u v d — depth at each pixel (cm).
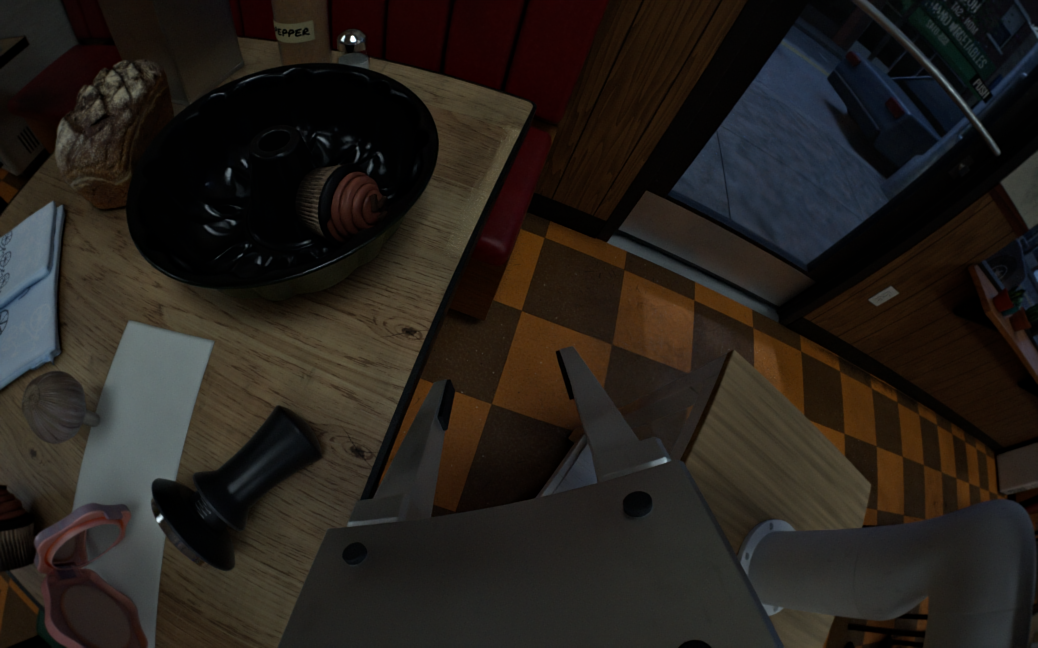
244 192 31.1
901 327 112.0
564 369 16.0
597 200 121.4
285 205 26.7
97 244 25.7
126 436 20.4
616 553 6.2
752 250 122.2
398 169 33.5
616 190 115.3
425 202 34.6
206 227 28.1
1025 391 96.8
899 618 89.2
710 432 42.3
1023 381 92.4
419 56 80.5
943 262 80.5
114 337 23.0
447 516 8.4
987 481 138.2
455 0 67.4
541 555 6.7
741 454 41.8
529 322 117.0
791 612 33.2
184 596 17.1
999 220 57.6
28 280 20.8
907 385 139.3
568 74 76.1
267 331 26.6
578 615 5.3
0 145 74.6
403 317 29.4
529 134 86.2
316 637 5.7
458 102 42.3
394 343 28.4
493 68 79.5
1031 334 77.2
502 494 94.0
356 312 28.8
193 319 25.5
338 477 23.5
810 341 141.5
